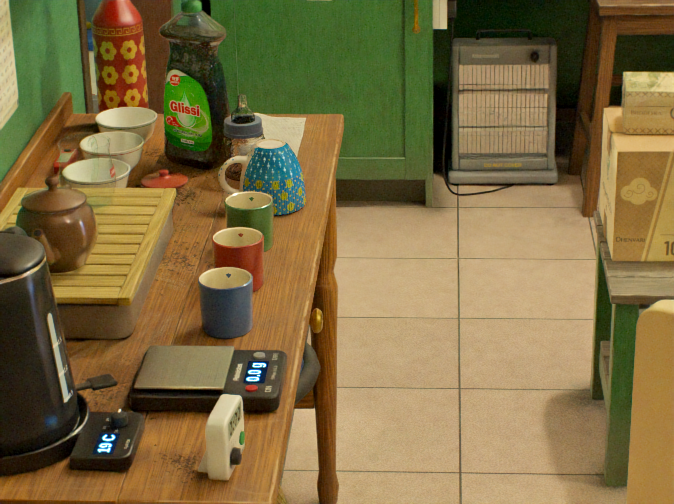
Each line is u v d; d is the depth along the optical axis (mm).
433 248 4157
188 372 1897
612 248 3064
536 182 4529
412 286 3950
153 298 2155
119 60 2703
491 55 4422
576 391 3452
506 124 4519
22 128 2577
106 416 1830
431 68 4261
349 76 4271
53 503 1709
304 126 2770
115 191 2340
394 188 4442
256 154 2394
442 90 4748
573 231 4239
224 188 2422
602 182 3224
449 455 3223
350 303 3870
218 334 2039
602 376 3308
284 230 2357
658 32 4169
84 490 1723
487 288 3931
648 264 3057
